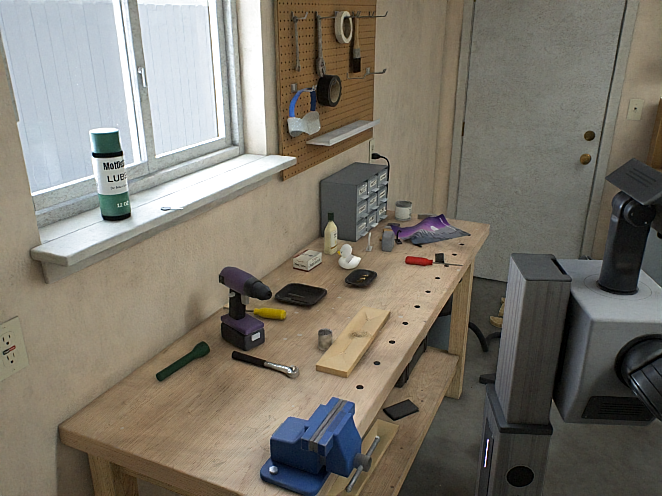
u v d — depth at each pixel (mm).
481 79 3711
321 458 1177
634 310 1128
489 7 3554
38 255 1193
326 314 1827
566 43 3448
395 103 3080
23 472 1281
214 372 1534
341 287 2007
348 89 2448
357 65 2423
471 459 2493
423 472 2422
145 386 1477
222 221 1806
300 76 2058
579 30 3399
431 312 1841
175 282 1645
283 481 1160
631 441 2607
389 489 2007
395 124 3134
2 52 1156
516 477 1325
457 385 2847
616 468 2454
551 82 3550
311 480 1163
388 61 2887
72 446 1343
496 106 3728
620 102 3435
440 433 2644
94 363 1415
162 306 1610
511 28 3542
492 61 3648
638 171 1159
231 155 1942
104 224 1337
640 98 3387
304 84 2094
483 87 3722
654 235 3154
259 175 1769
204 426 1335
